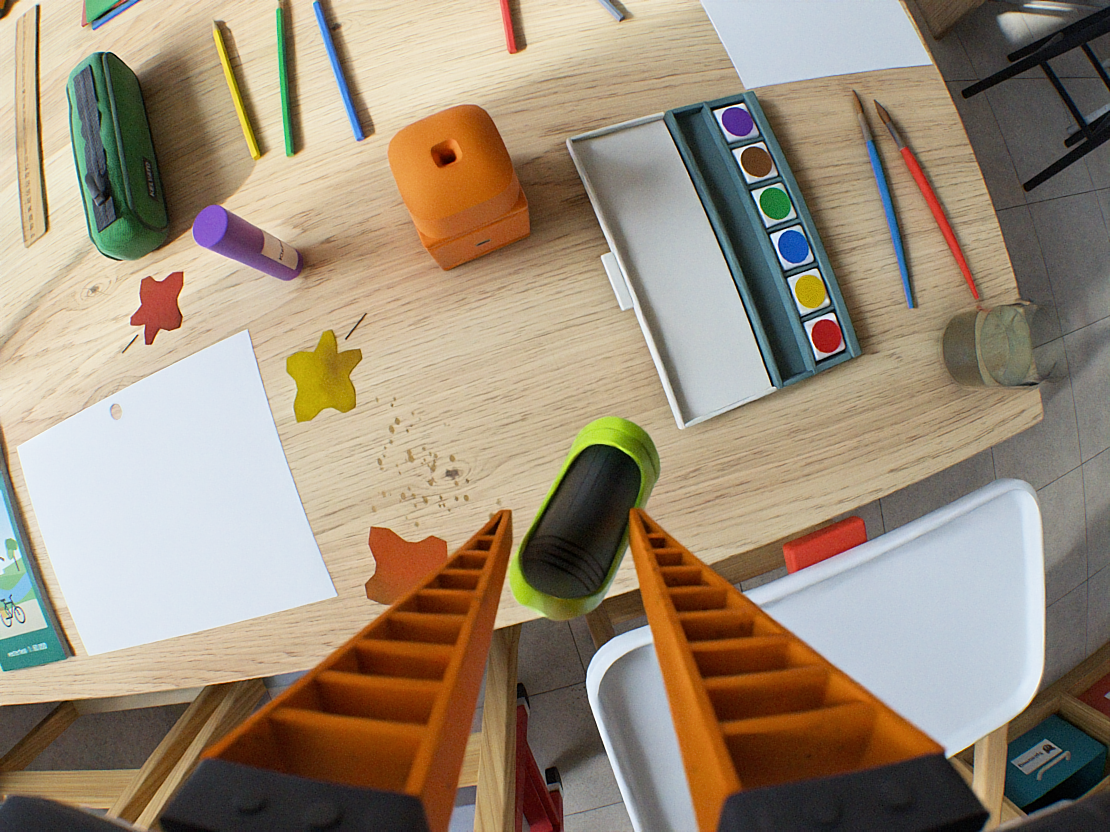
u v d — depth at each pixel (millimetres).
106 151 292
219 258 350
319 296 352
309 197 350
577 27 349
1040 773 907
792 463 361
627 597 801
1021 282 1119
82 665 357
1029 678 359
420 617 105
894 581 357
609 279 355
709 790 63
